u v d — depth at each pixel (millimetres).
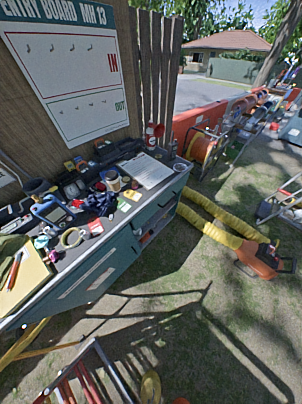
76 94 475
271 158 2329
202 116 1757
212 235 1234
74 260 397
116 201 545
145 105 920
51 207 369
